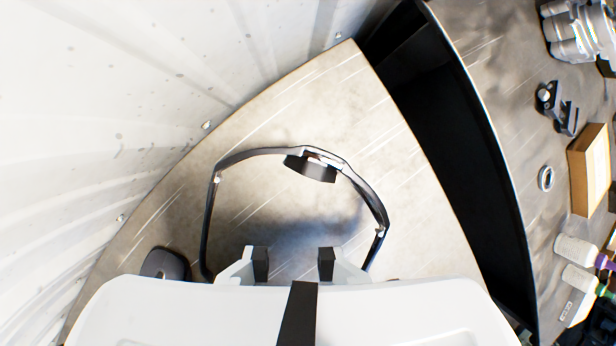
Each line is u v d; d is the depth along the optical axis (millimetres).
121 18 51
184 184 180
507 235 422
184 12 85
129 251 174
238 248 204
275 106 187
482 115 199
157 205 176
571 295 339
